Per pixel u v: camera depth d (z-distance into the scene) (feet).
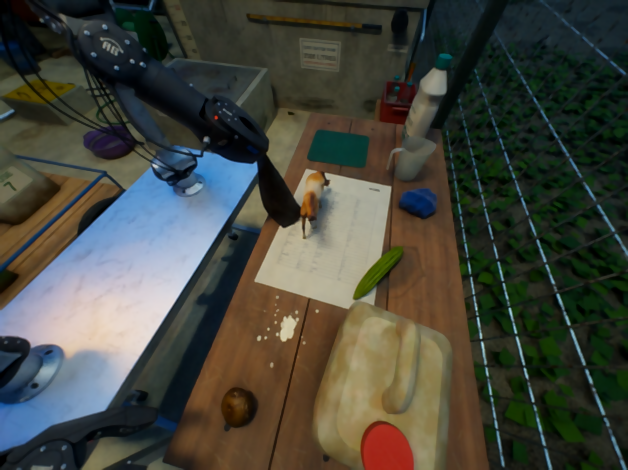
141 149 6.618
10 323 1.736
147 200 2.414
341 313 1.654
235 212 2.426
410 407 0.828
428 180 2.416
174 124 5.924
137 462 1.883
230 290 4.353
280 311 1.657
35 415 1.443
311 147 2.691
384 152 2.664
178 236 2.172
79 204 4.157
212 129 1.266
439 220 2.126
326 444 0.791
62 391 1.510
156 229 2.213
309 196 1.695
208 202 2.408
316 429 0.830
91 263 2.010
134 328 1.722
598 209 1.216
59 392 1.507
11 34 8.904
